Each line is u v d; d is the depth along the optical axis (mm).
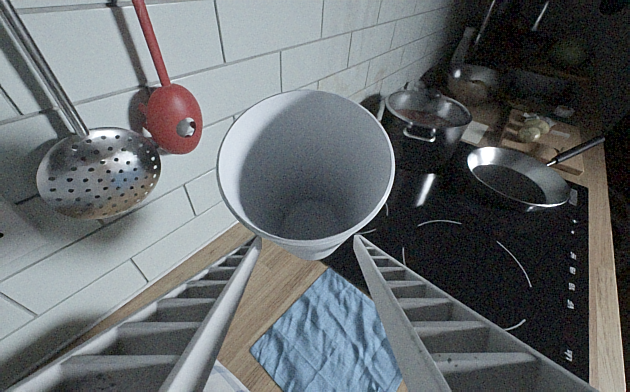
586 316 404
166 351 77
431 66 1025
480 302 410
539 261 474
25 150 223
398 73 794
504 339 74
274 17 357
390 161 131
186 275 416
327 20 442
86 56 226
